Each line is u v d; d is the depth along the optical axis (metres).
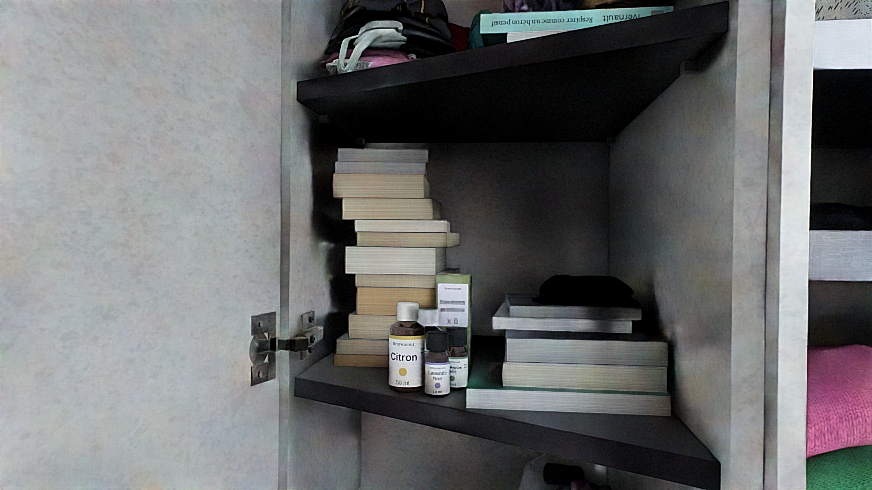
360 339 0.887
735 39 0.507
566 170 1.151
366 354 0.885
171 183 0.629
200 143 0.664
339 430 1.042
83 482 0.546
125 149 0.579
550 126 0.984
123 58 0.576
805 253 0.467
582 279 0.780
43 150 0.508
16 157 0.489
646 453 0.564
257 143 0.749
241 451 0.732
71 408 0.534
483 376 0.736
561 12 0.645
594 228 1.148
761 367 0.494
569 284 0.777
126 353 0.583
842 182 1.109
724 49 0.533
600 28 0.585
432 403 0.699
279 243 0.791
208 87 0.674
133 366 0.591
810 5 0.464
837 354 0.783
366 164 0.885
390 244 0.884
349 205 0.882
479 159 1.166
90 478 0.552
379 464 1.190
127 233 0.582
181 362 0.645
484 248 1.167
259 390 0.760
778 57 0.477
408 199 0.877
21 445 0.496
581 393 0.669
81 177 0.539
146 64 0.600
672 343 0.687
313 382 0.801
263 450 0.769
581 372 0.682
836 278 0.582
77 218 0.536
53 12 0.515
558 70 0.650
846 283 1.110
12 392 0.489
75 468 0.539
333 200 0.989
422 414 0.704
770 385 0.483
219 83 0.689
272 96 0.774
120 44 0.573
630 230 0.935
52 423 0.519
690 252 0.622
